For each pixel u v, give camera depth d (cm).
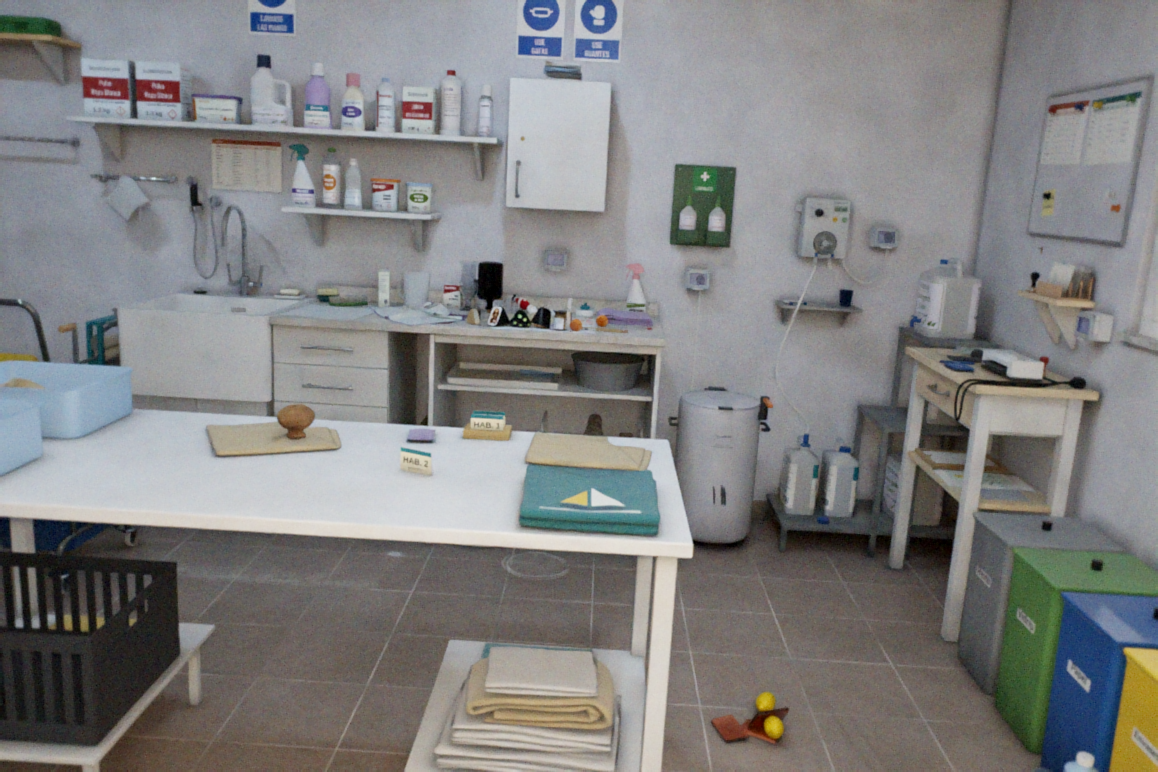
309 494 197.6
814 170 405.2
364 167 410.9
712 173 406.0
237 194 415.1
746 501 394.9
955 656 313.6
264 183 413.4
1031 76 365.5
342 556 368.4
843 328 419.0
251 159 411.4
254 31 400.3
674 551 181.8
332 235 417.5
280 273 421.8
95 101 392.0
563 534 182.8
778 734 257.1
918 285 414.0
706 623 327.9
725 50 396.2
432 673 285.5
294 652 293.5
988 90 396.2
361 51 400.8
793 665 302.0
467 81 402.0
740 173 406.4
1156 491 269.5
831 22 392.6
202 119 391.2
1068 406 305.0
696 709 273.4
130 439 229.7
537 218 413.1
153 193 416.1
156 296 425.7
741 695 282.3
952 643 322.7
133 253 422.0
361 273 420.6
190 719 255.4
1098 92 312.6
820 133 401.9
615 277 417.4
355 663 288.9
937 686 293.6
